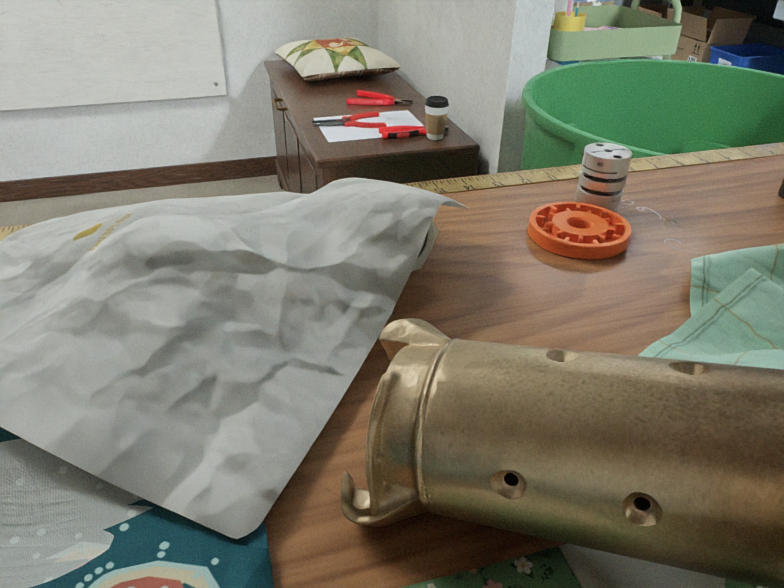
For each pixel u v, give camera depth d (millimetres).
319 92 2127
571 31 1632
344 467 277
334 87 2178
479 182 530
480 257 429
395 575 234
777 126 1312
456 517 232
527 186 526
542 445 203
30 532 241
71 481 258
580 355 223
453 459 215
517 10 1512
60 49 2306
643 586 231
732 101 1359
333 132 1804
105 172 2604
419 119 1908
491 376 220
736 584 232
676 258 430
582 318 371
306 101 2043
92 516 248
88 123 2494
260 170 2783
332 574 234
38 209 2506
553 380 212
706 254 435
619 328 363
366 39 2617
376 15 2576
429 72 2122
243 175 2773
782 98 1289
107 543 238
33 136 2465
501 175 543
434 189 517
